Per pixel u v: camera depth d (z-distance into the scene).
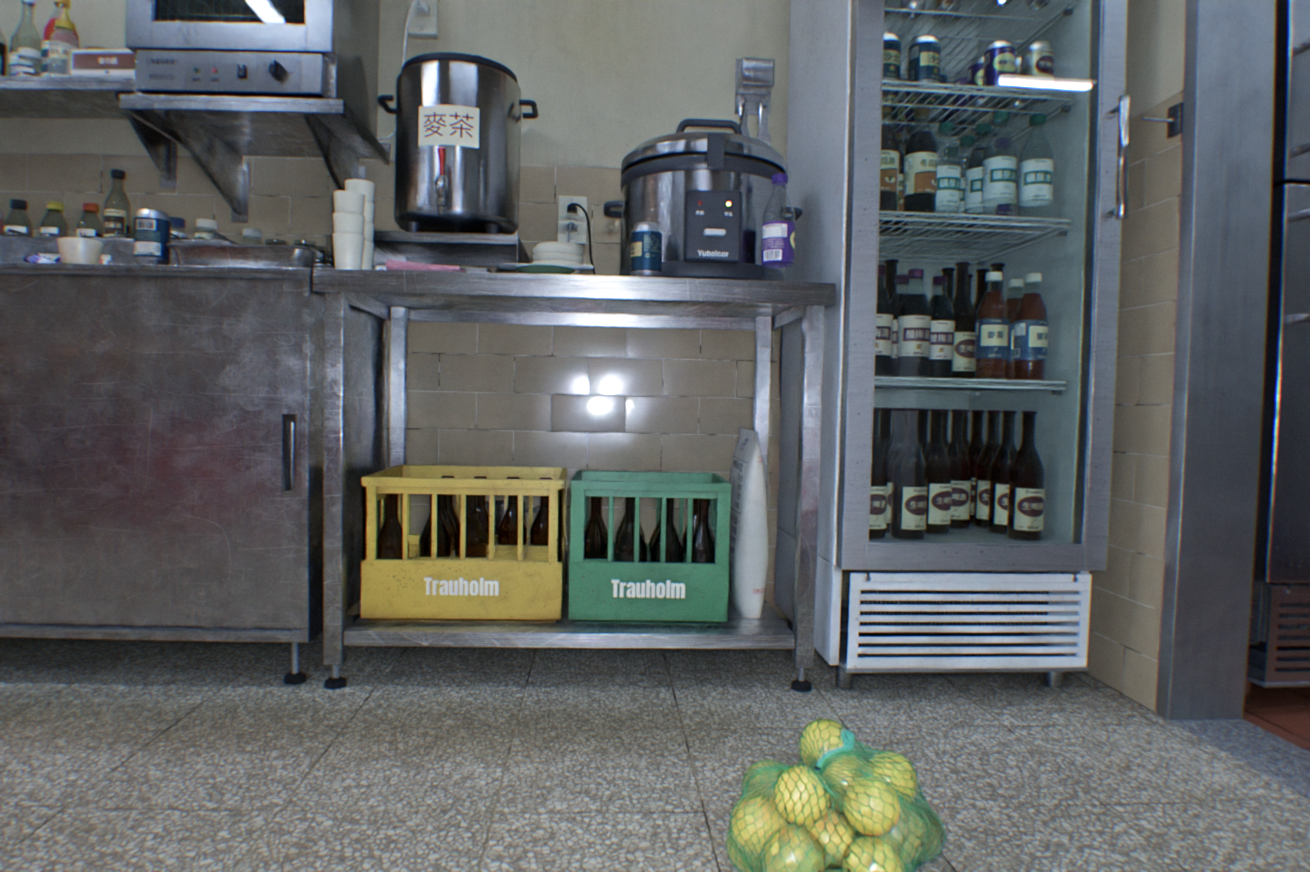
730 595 1.946
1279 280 1.535
